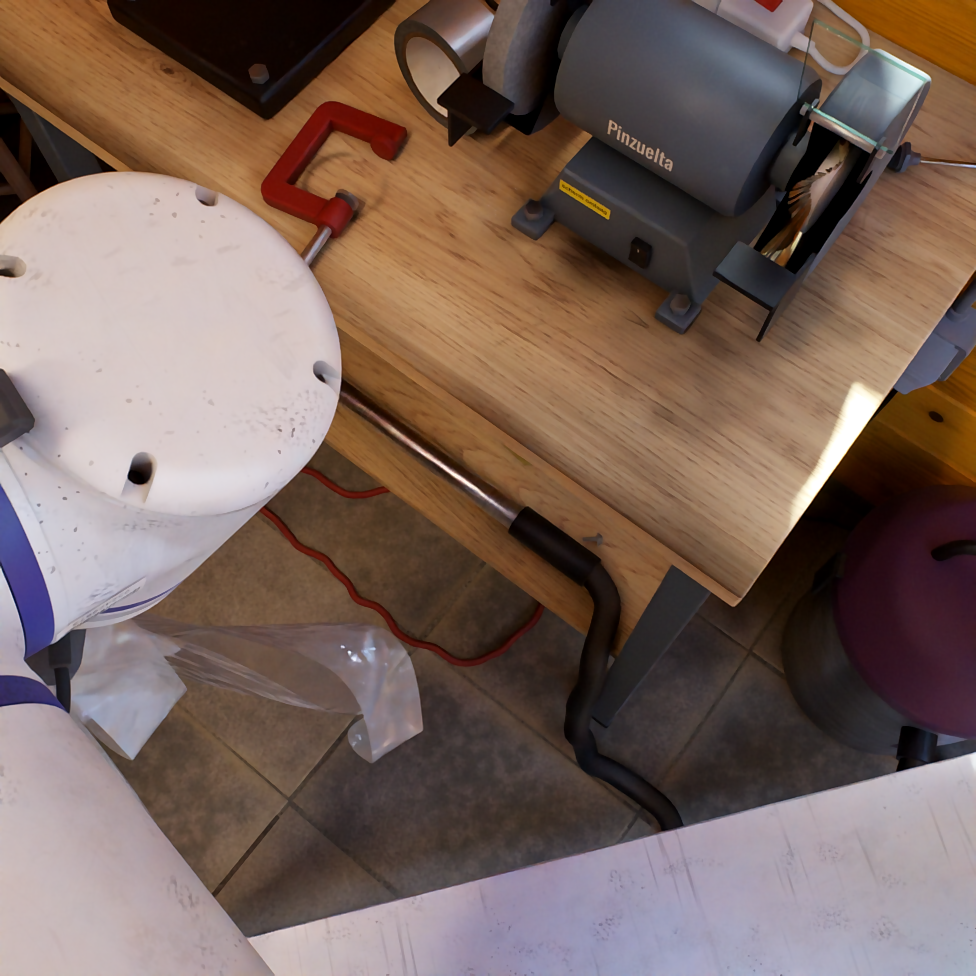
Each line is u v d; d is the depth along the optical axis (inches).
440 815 58.26
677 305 33.01
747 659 61.47
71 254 10.27
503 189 35.77
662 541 31.03
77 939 7.37
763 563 30.71
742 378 33.00
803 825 28.83
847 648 49.35
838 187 30.17
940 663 46.15
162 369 10.35
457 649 61.80
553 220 35.09
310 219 34.79
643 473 31.80
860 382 32.92
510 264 34.63
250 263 11.24
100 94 37.42
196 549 12.01
